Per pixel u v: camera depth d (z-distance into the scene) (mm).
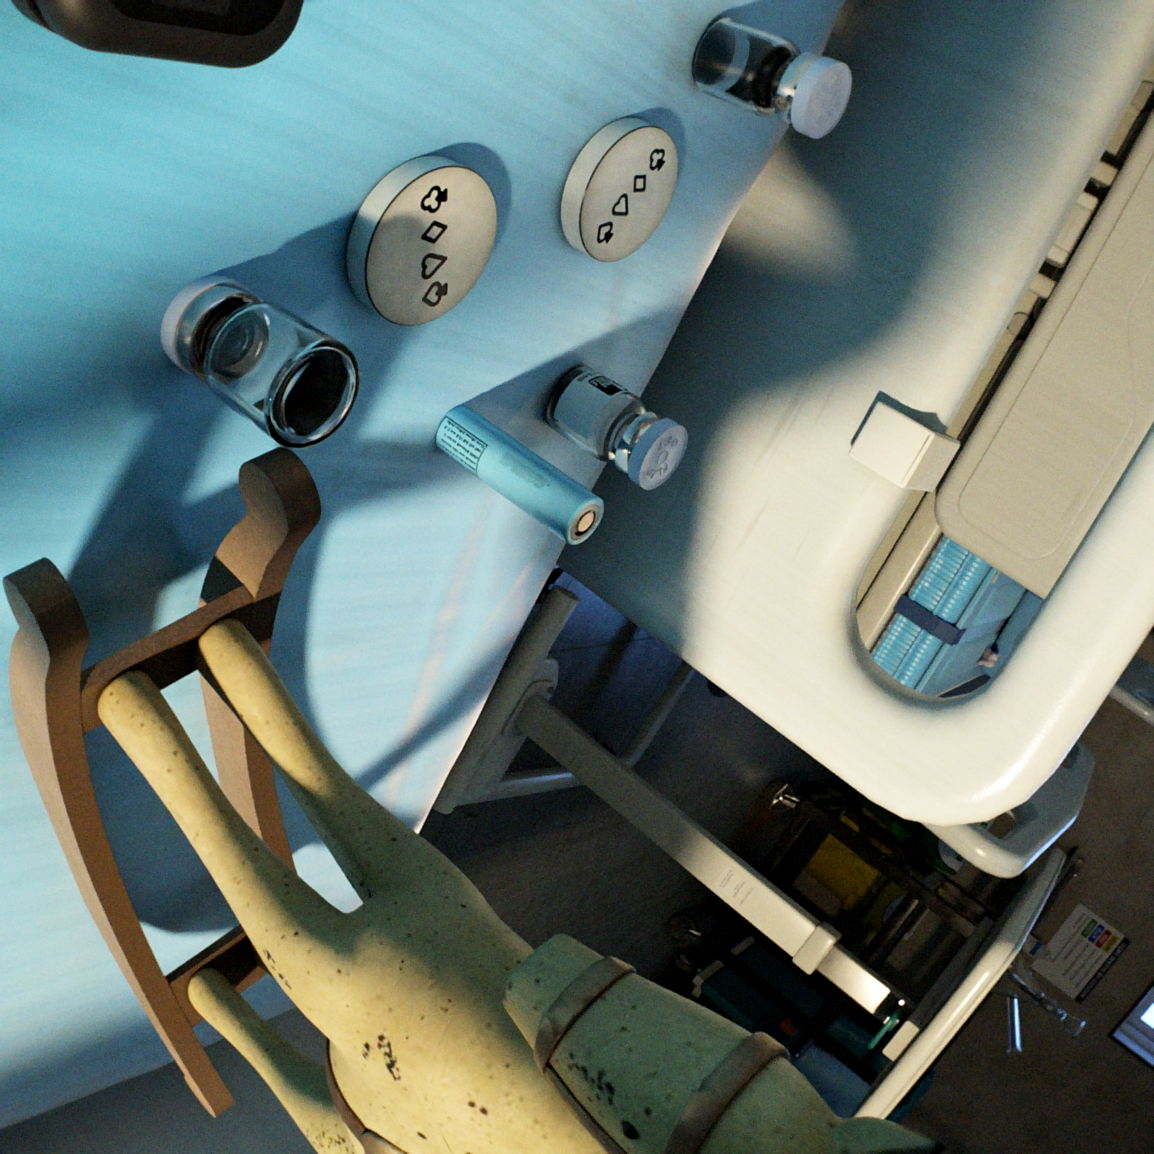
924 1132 5198
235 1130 540
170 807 270
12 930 354
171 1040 394
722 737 3169
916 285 475
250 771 372
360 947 246
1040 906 1564
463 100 307
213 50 209
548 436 446
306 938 250
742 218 518
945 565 1513
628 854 3128
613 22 335
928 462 485
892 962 5289
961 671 1707
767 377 514
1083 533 1343
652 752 2775
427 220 311
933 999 1527
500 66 310
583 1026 193
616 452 415
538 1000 200
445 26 287
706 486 532
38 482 271
